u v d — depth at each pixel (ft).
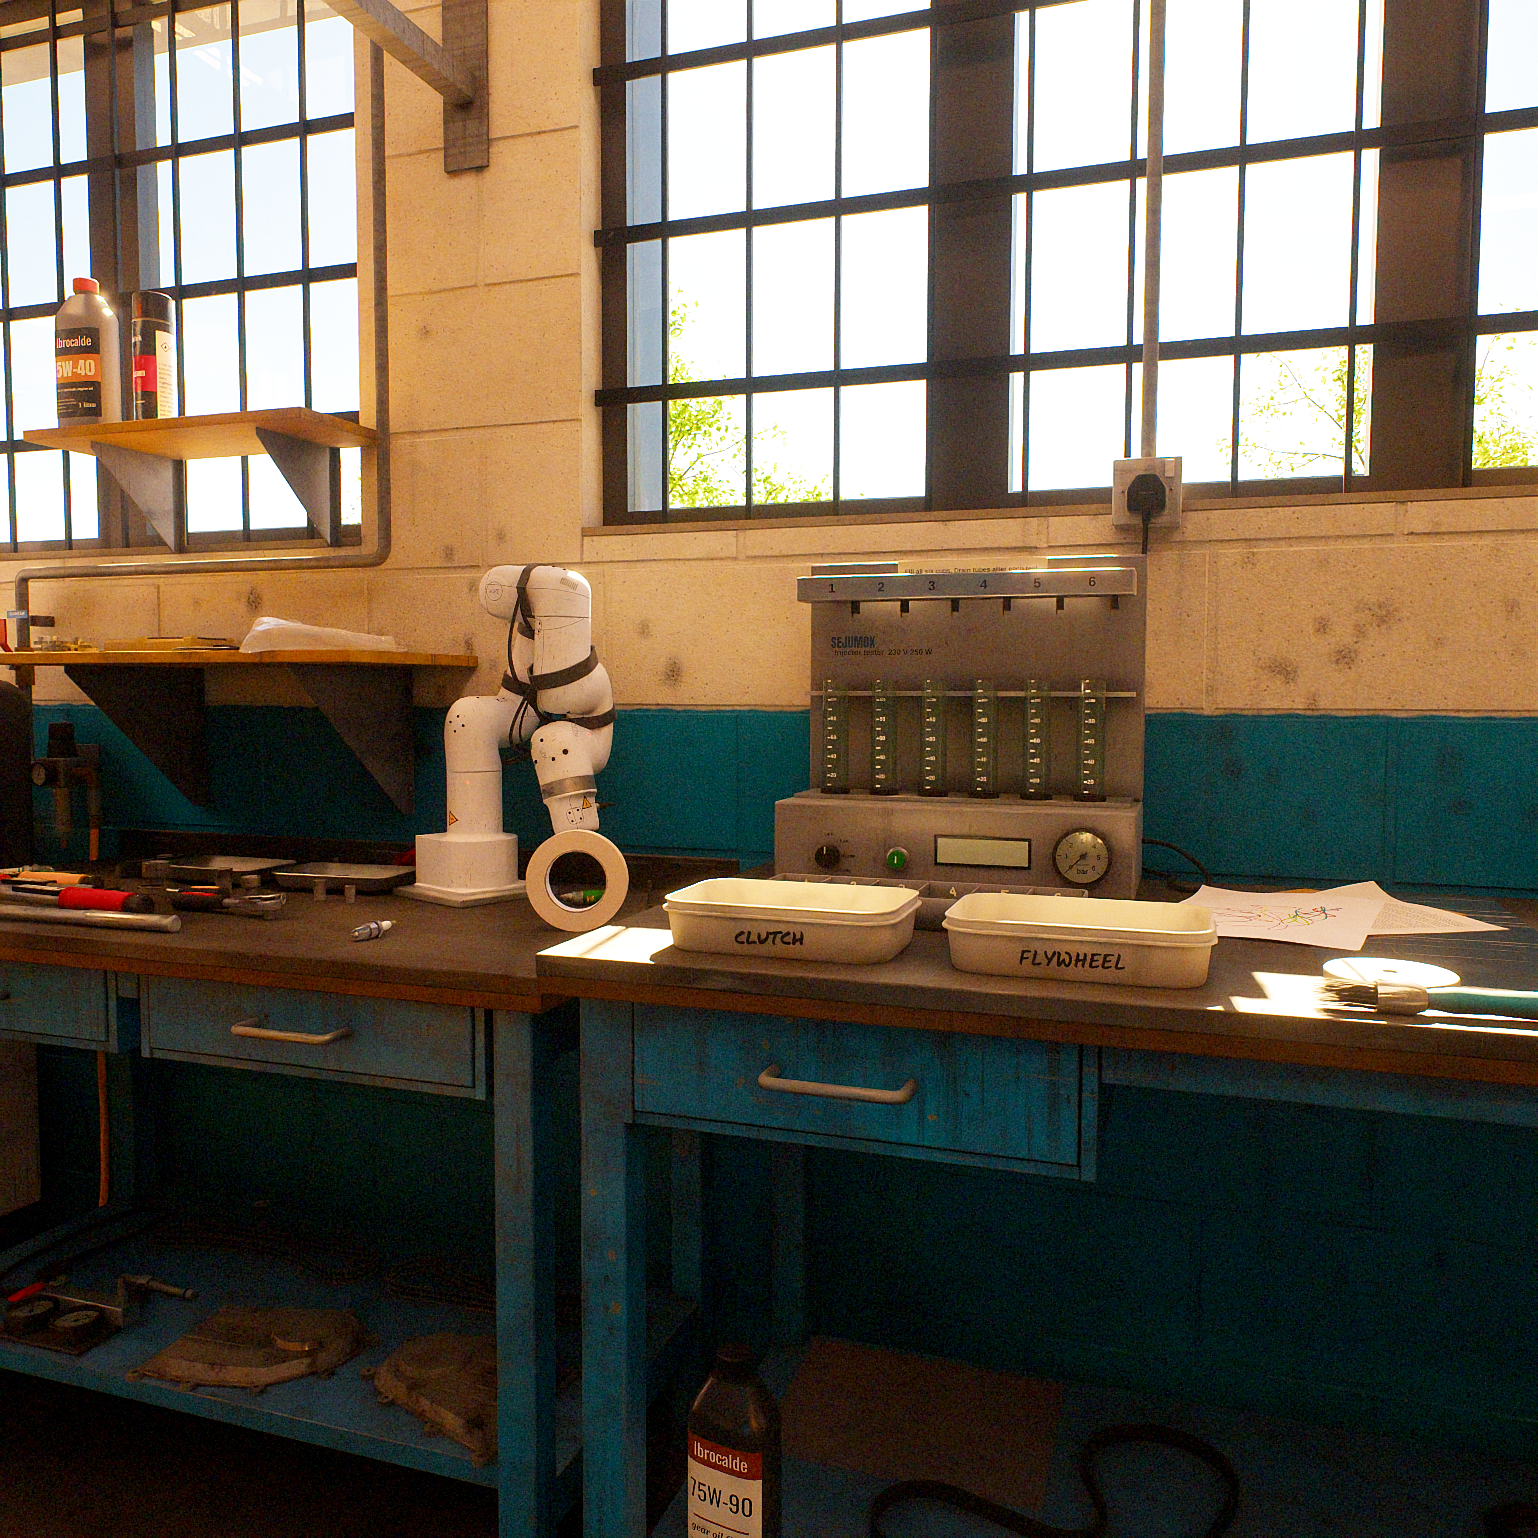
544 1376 4.563
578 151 6.307
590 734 5.836
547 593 5.632
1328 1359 5.455
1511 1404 5.226
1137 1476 4.925
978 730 5.126
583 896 5.698
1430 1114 3.182
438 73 6.157
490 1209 6.838
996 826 4.920
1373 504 5.203
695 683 6.257
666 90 6.235
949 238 5.958
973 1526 4.627
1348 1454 5.071
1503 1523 4.555
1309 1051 3.176
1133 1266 5.709
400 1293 6.094
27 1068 7.275
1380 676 5.234
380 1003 4.615
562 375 6.406
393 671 6.688
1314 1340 5.470
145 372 6.936
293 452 6.558
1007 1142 3.539
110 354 6.717
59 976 5.134
